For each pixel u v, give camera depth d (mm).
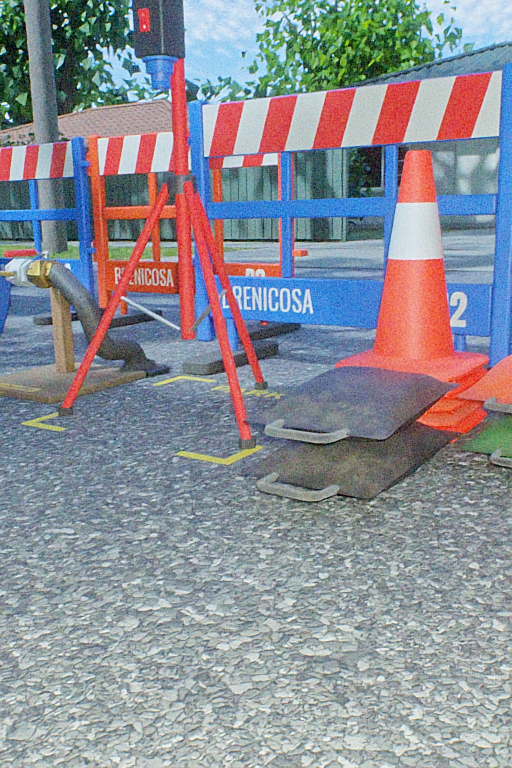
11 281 2215
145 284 3161
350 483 1158
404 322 1534
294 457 1235
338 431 1098
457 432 1429
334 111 2015
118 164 3112
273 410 1211
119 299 1724
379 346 1583
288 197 2147
